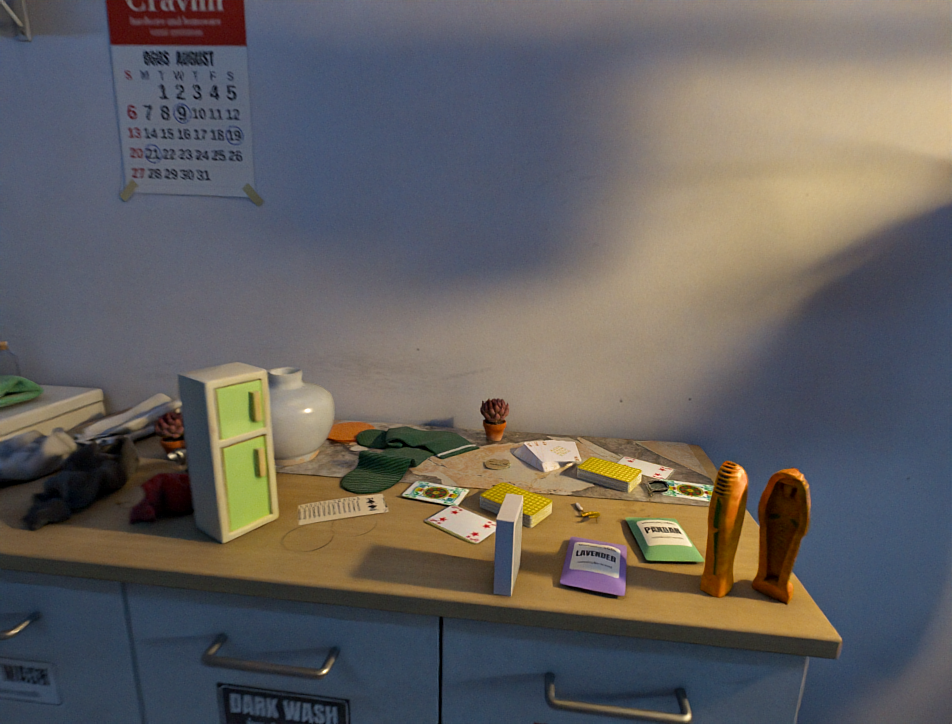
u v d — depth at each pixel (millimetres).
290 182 998
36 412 991
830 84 851
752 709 556
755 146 885
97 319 1116
